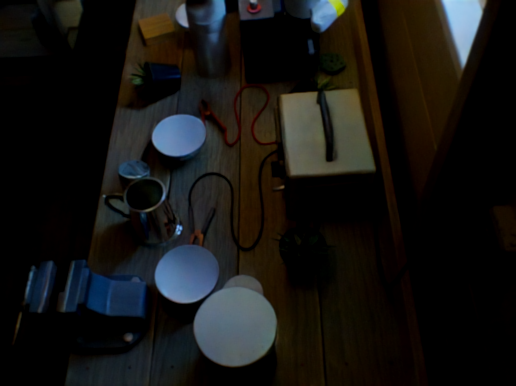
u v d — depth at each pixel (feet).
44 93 8.247
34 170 7.976
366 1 5.701
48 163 8.048
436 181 2.650
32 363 6.356
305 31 3.521
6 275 7.030
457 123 2.315
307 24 3.466
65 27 7.899
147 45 4.961
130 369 3.312
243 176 4.075
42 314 3.136
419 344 3.006
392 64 4.943
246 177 4.068
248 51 4.319
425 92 3.885
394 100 4.921
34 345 6.477
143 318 3.321
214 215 3.897
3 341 6.528
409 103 4.366
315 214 3.789
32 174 7.936
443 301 3.631
